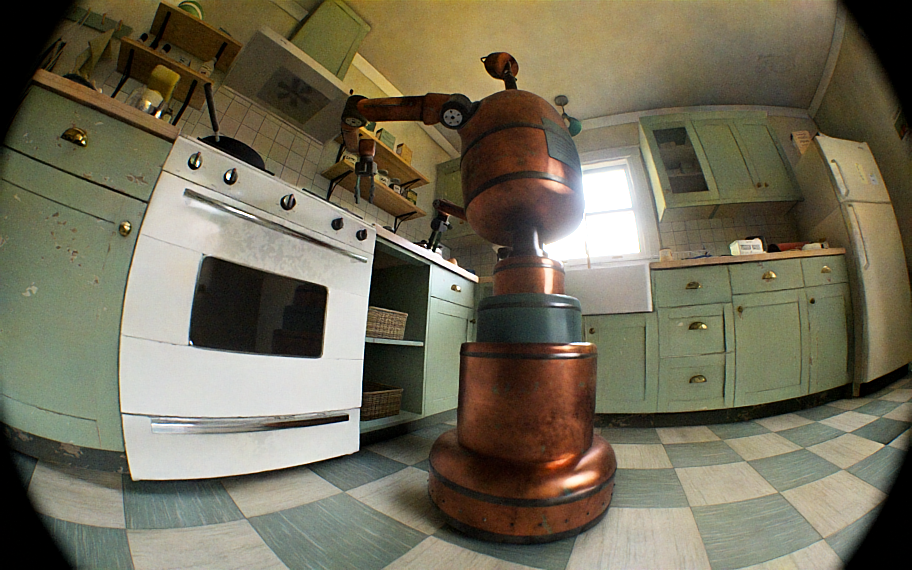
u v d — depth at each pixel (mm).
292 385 694
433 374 1366
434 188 2627
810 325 732
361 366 928
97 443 203
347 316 898
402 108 825
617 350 1349
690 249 1688
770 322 905
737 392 938
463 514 492
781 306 876
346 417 811
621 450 972
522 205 710
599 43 1438
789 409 756
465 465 544
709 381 1048
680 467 685
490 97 805
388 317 1206
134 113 299
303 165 1417
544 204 703
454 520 501
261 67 884
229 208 520
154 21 378
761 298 953
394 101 824
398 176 2058
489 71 1098
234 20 833
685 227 1732
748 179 1244
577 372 584
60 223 176
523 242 790
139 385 332
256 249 636
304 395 722
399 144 2024
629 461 843
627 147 2054
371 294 1591
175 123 739
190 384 446
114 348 309
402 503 626
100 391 253
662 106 1856
